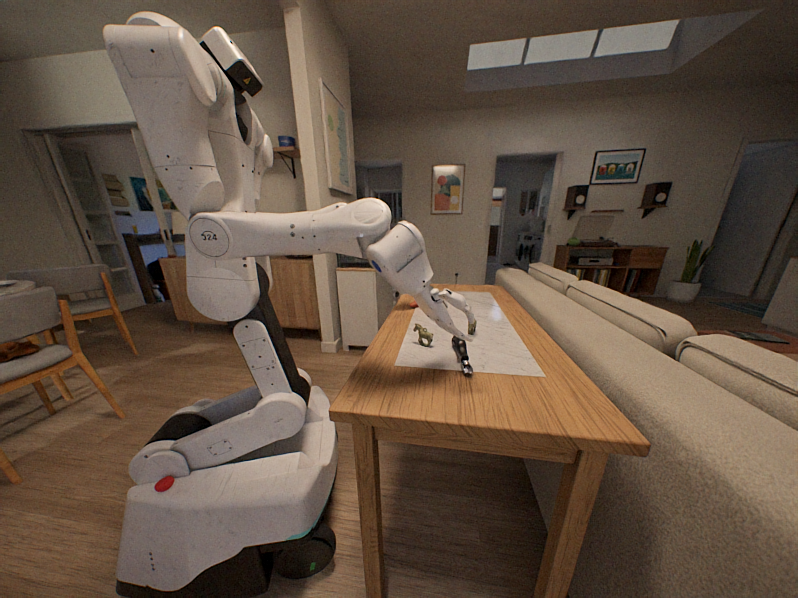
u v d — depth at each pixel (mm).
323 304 2186
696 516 353
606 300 867
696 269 3594
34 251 2916
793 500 276
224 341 2558
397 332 803
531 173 6659
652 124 3386
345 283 2139
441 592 797
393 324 869
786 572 264
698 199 3553
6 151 2715
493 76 3080
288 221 486
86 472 1203
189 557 697
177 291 2541
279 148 2184
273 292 2377
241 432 789
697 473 354
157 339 2619
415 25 2115
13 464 1251
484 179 3875
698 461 353
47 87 2588
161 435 797
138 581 733
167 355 2289
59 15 2019
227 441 788
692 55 2593
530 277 1423
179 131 425
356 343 2300
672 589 384
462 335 555
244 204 662
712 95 3217
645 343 632
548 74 2997
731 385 478
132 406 1640
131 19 383
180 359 2217
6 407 1648
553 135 3581
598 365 584
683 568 369
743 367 472
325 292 2149
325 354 2279
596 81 2973
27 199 2856
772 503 283
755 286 3951
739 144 3318
